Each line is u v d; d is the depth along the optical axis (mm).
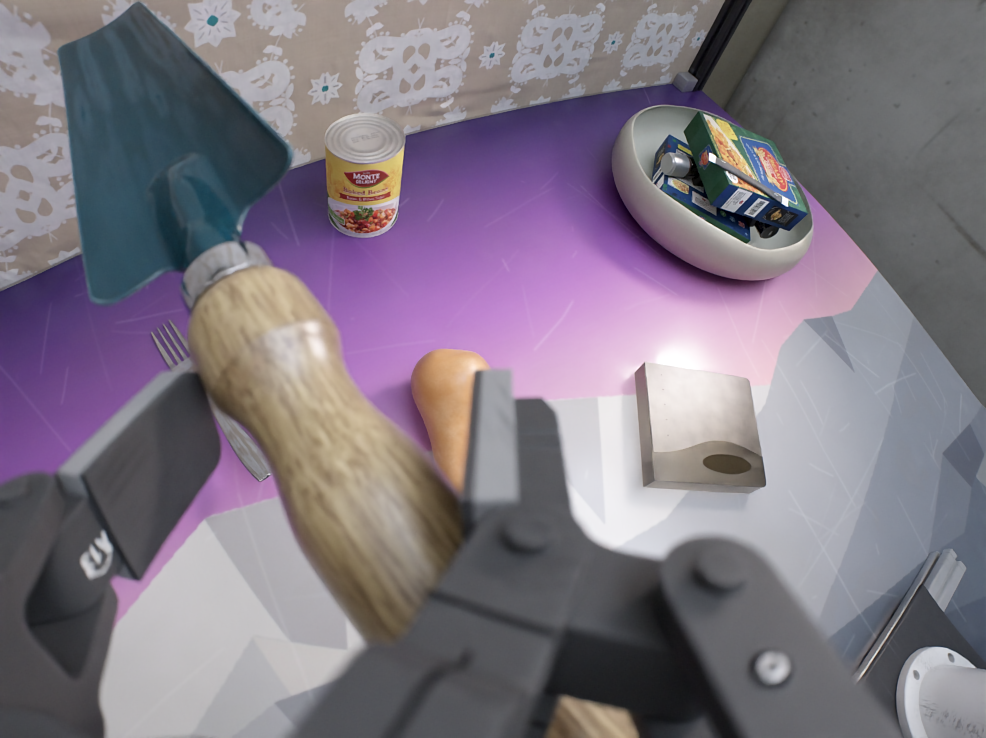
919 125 1125
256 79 433
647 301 564
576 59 658
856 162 1331
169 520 81
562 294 544
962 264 1179
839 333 614
